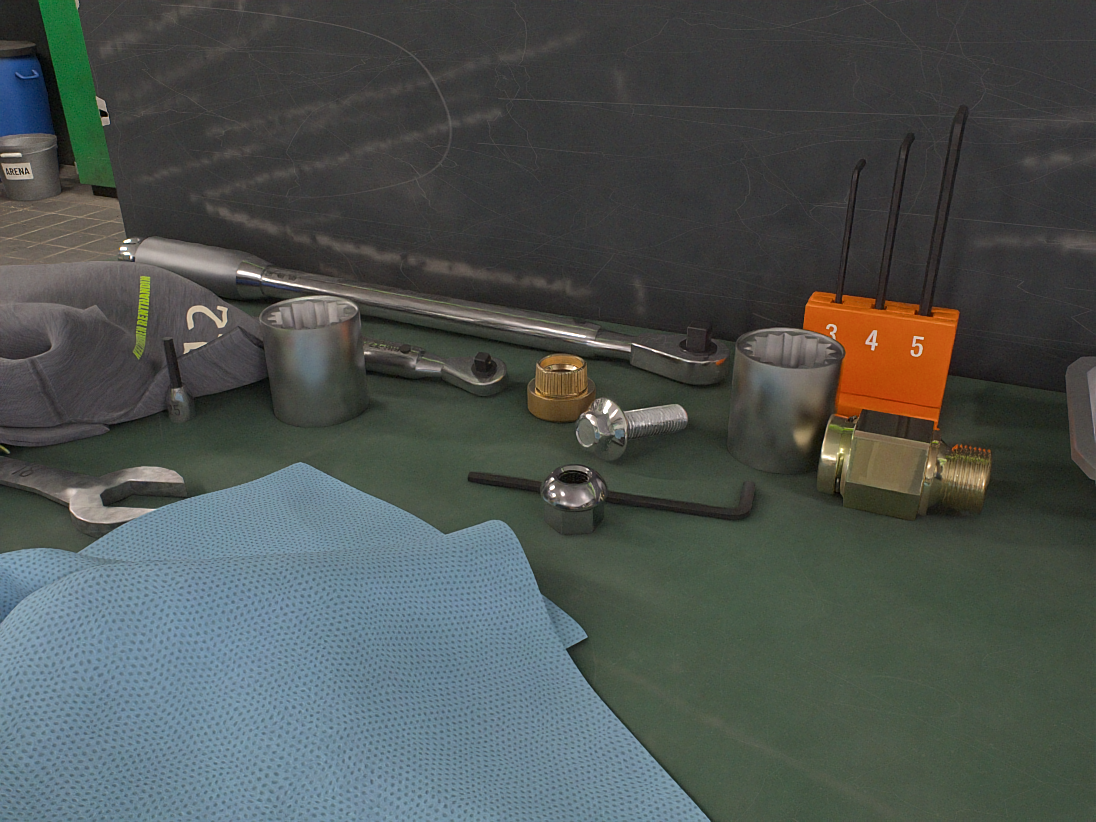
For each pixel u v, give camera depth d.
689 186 0.474
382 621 0.258
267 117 0.562
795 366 0.390
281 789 0.216
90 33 0.591
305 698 0.232
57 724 0.217
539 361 0.415
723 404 0.426
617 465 0.379
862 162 0.399
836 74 0.425
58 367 0.384
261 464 0.381
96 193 4.275
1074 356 0.433
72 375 0.392
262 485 0.363
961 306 0.444
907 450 0.329
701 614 0.296
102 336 0.407
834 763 0.243
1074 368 0.386
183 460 0.385
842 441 0.338
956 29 0.399
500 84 0.493
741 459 0.379
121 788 0.210
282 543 0.326
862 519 0.343
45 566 0.252
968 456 0.329
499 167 0.513
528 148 0.502
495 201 0.523
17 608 0.236
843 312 0.406
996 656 0.278
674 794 0.232
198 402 0.432
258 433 0.405
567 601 0.302
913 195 0.433
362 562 0.267
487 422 0.413
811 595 0.304
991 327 0.443
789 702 0.262
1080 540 0.330
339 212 0.569
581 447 0.376
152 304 0.460
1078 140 0.397
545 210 0.512
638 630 0.289
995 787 0.236
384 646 0.252
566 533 0.335
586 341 0.461
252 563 0.254
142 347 0.438
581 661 0.277
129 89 0.597
